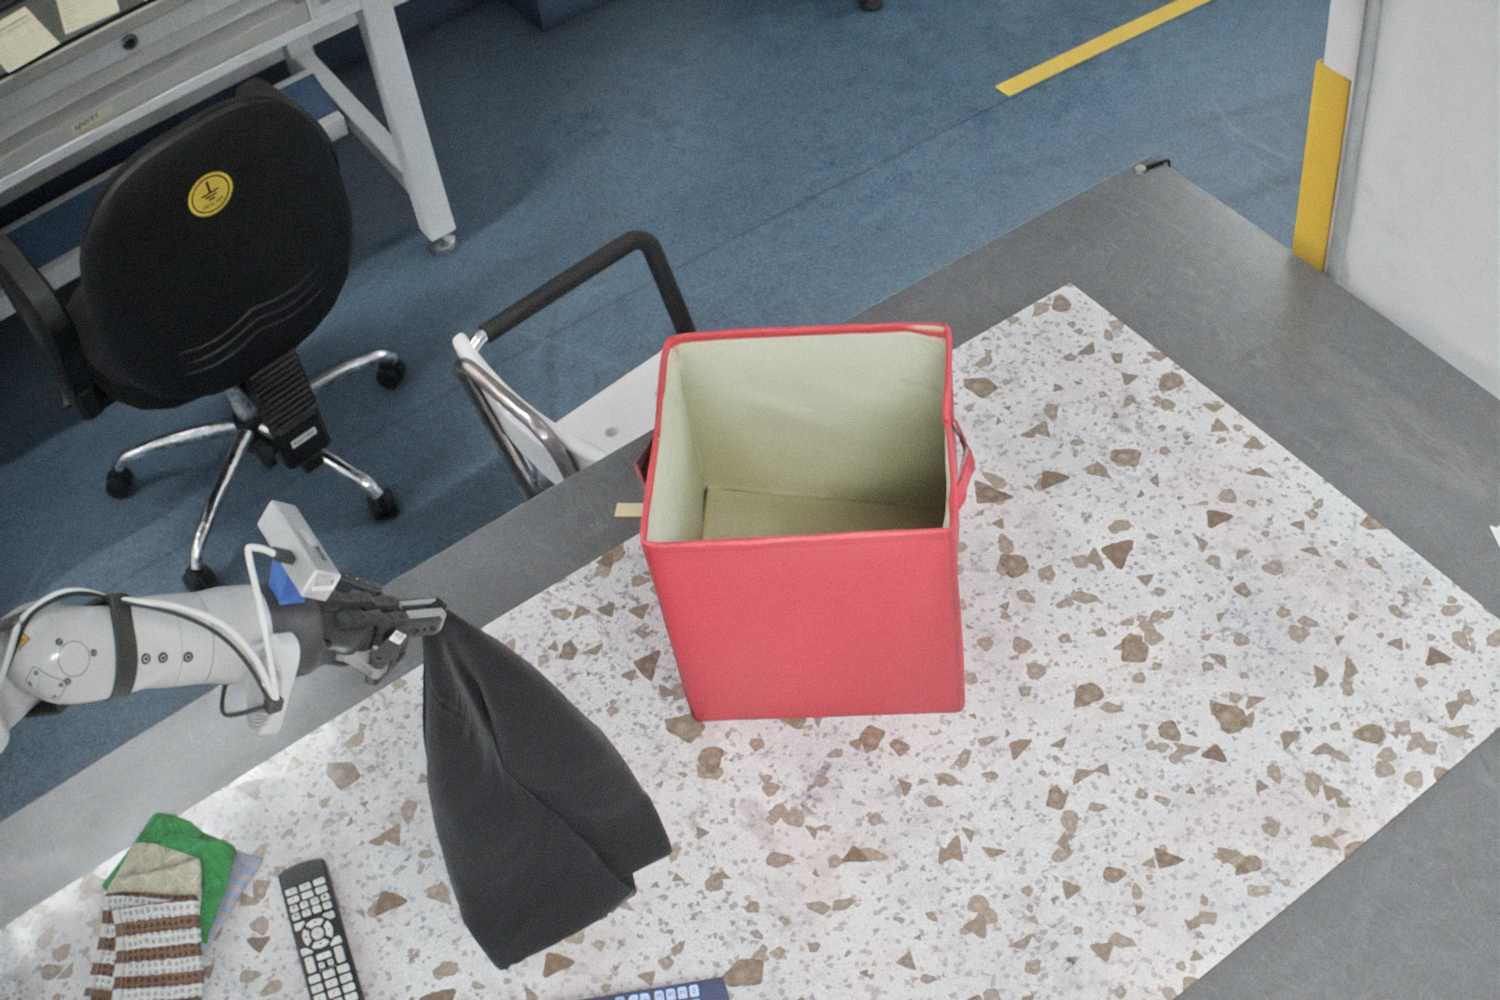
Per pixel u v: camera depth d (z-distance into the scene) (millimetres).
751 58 3916
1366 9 1857
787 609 1569
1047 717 1710
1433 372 2009
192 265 2375
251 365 2594
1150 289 2108
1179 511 1876
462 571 1848
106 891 1579
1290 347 2039
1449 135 1889
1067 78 3830
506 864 1538
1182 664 1747
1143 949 1545
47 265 3291
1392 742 1680
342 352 3321
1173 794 1650
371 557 2976
